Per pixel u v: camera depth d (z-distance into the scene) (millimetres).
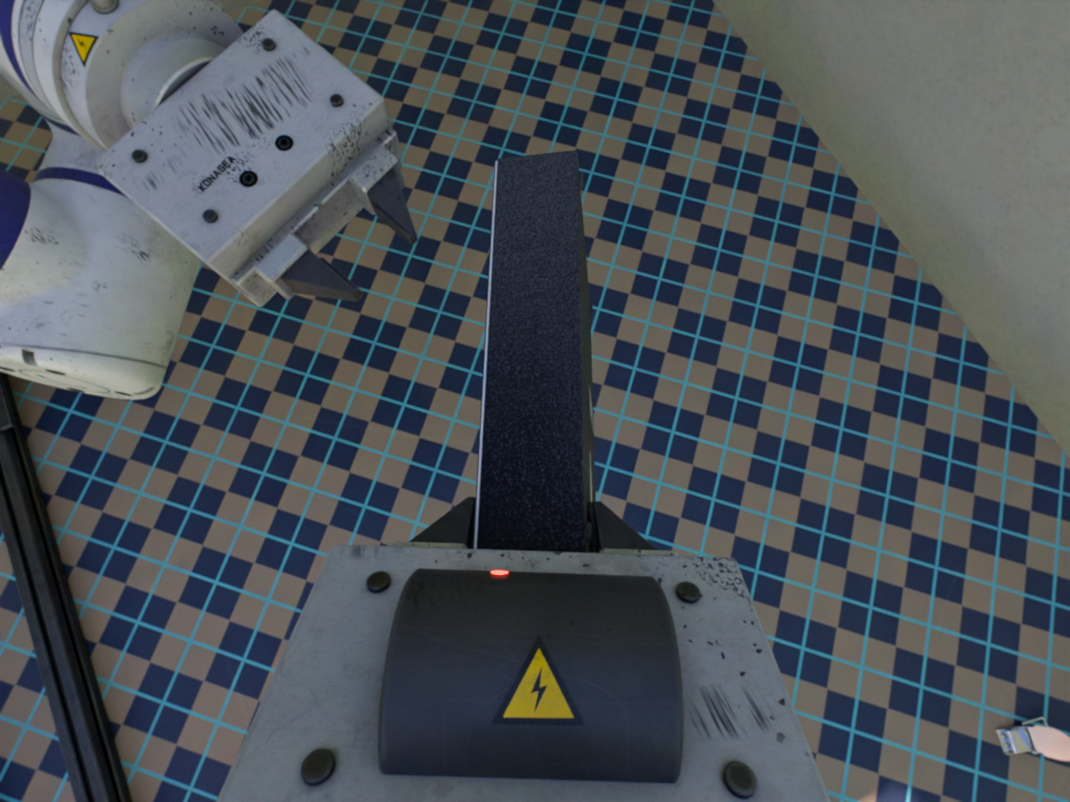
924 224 792
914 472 642
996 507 632
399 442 653
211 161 244
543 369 201
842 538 623
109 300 332
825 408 662
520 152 756
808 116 902
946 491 637
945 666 589
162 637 598
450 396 667
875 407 662
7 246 295
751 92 780
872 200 857
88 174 335
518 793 100
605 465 645
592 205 734
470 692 100
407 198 738
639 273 708
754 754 107
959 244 756
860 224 726
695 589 138
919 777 563
